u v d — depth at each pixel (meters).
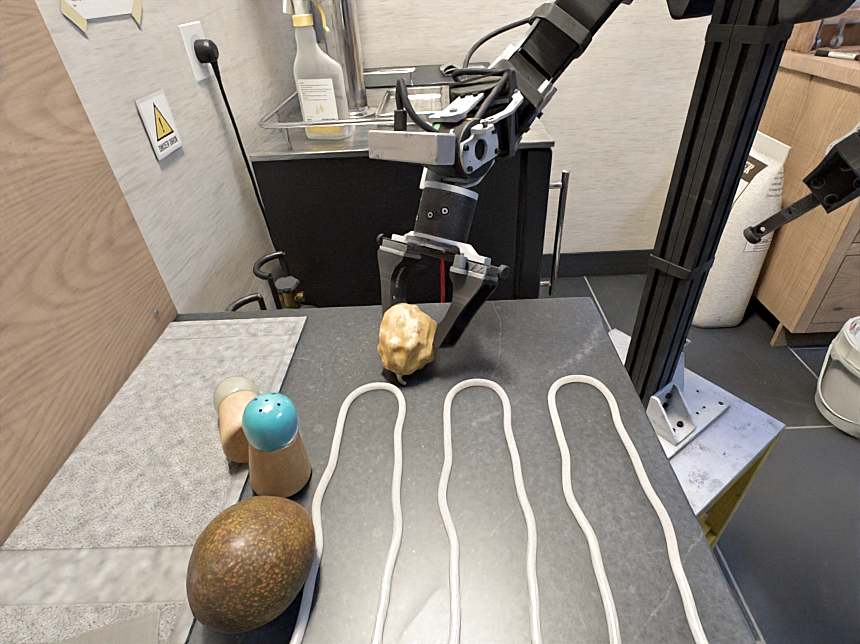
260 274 0.876
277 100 1.187
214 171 0.845
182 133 0.745
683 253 0.651
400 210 0.952
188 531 0.359
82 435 0.438
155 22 0.684
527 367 0.496
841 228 1.380
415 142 0.401
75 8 0.531
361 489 0.386
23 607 0.319
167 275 0.691
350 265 1.027
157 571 0.335
